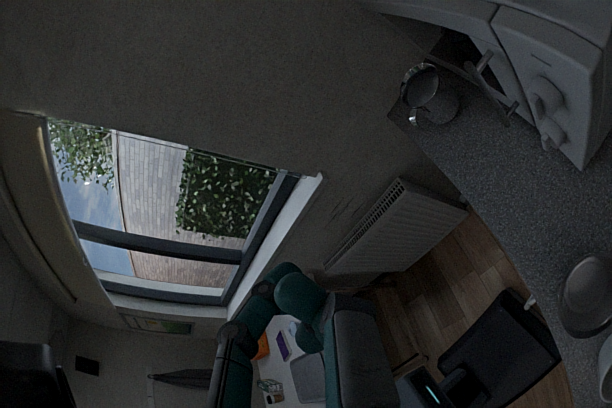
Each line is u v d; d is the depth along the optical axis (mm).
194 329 1607
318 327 91
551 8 66
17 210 405
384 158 735
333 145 652
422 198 790
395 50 480
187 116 483
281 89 501
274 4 359
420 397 293
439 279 1194
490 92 214
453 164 411
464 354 722
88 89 339
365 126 630
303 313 95
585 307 131
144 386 1204
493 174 331
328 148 656
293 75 483
